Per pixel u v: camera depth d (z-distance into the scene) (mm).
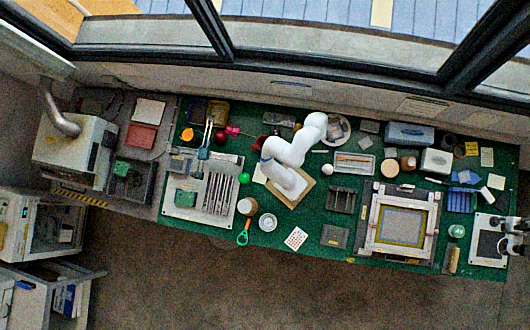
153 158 1876
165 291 2475
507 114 1246
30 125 2311
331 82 1369
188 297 2443
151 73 1632
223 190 1711
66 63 1455
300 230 1659
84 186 1760
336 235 1625
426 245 1487
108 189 1804
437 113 1444
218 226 1709
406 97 1347
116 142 1930
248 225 1688
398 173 1631
